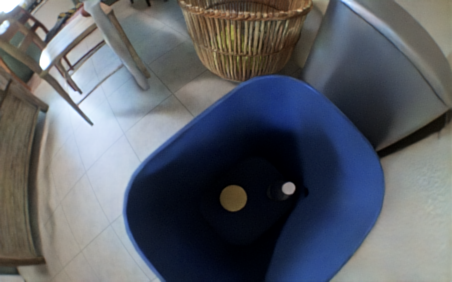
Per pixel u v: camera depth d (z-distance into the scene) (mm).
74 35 389
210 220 594
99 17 357
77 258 519
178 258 246
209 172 492
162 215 310
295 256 280
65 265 491
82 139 738
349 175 287
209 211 605
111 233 579
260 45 452
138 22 1077
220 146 391
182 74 825
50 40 468
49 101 886
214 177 585
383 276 102
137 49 936
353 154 259
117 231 583
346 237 206
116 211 613
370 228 174
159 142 708
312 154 379
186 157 306
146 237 220
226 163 554
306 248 277
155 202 291
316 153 362
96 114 784
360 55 186
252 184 631
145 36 982
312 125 314
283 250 343
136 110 770
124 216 199
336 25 192
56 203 618
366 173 237
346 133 248
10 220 331
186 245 314
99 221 596
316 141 335
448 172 92
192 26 456
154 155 227
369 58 175
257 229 575
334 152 305
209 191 630
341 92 269
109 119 765
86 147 720
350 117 287
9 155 454
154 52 906
